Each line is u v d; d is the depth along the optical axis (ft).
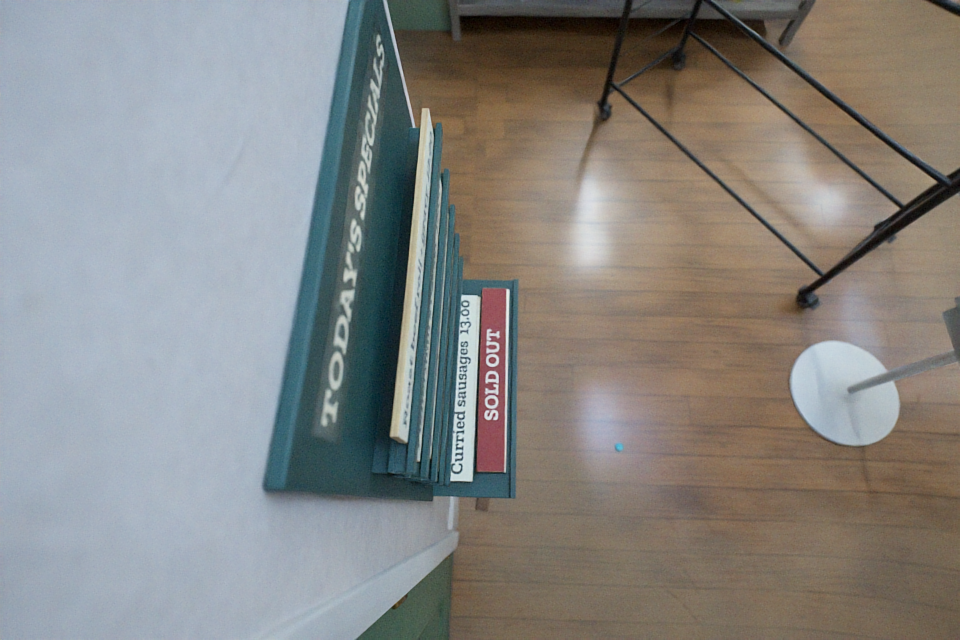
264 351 1.152
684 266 7.208
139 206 0.753
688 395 6.566
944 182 4.599
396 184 2.199
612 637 5.641
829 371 6.556
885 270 7.143
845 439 6.301
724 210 7.515
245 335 1.068
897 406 6.438
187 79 0.857
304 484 1.266
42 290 0.601
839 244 7.295
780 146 7.899
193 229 0.885
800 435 6.373
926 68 8.379
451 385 3.361
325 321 1.374
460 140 8.030
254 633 1.138
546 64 8.542
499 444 3.662
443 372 2.689
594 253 7.302
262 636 1.152
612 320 6.937
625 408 6.516
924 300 6.979
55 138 0.615
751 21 8.822
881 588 5.782
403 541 2.859
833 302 6.987
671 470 6.248
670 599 5.763
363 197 1.702
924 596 5.767
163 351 0.814
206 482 0.941
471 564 5.916
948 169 7.706
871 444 6.322
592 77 8.431
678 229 7.417
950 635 5.666
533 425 6.454
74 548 0.660
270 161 1.162
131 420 0.746
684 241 7.347
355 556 1.920
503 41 8.732
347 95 1.541
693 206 7.547
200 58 0.891
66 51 0.633
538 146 7.970
